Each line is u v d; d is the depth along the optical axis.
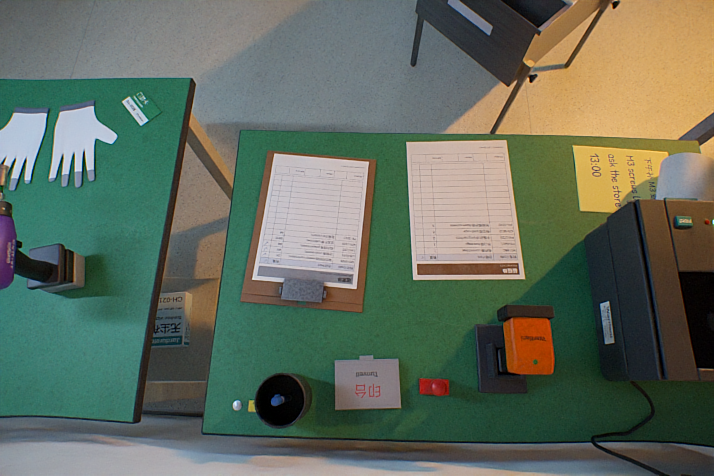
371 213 0.866
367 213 0.863
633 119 1.794
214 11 1.996
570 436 0.731
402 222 0.859
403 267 0.829
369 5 1.997
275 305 0.808
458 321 0.796
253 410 0.750
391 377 0.749
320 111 1.818
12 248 0.653
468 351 0.779
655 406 0.744
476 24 1.374
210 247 1.629
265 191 0.880
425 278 0.821
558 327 0.791
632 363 0.664
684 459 0.767
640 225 0.668
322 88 1.854
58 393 0.759
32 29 1.981
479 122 1.793
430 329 0.791
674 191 0.791
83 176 0.898
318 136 0.924
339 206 0.867
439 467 0.679
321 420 0.744
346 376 0.750
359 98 1.837
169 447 0.769
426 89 1.848
